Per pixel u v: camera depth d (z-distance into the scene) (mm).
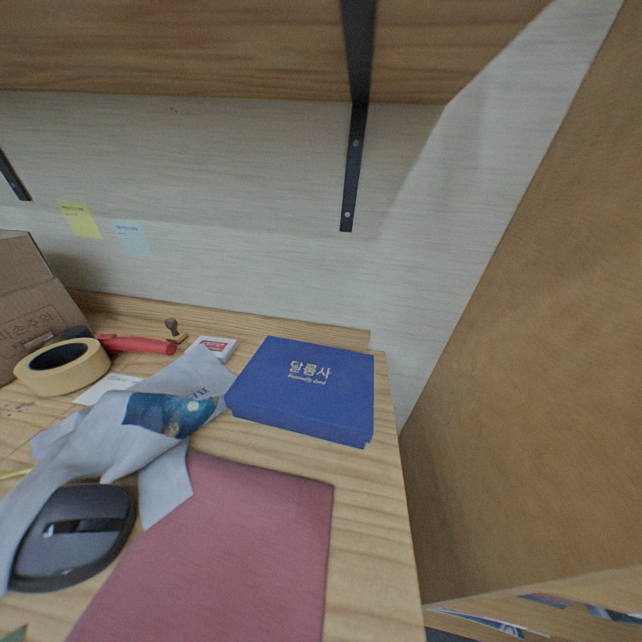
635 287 185
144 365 449
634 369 178
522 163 309
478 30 152
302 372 382
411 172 336
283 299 507
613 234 206
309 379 369
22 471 277
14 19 178
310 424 317
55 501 225
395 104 297
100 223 475
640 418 171
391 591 217
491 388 336
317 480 291
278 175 368
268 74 239
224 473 276
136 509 258
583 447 205
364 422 308
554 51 252
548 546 224
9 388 384
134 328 551
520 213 327
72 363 373
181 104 336
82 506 225
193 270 503
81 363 376
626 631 456
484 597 306
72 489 234
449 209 354
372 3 128
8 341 385
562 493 218
